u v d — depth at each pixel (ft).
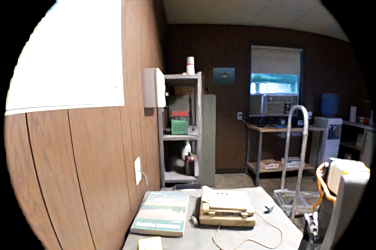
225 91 8.241
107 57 1.563
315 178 7.604
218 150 8.804
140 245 1.681
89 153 1.258
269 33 7.750
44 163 0.793
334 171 0.837
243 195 2.455
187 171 4.988
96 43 1.335
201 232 1.913
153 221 2.011
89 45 1.227
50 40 0.798
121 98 1.955
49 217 0.786
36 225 0.665
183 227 1.907
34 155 0.726
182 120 4.755
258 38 7.790
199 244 1.730
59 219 0.860
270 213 2.191
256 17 6.770
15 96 0.597
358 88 8.349
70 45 0.991
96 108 1.380
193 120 7.087
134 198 2.353
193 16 6.868
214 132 7.210
